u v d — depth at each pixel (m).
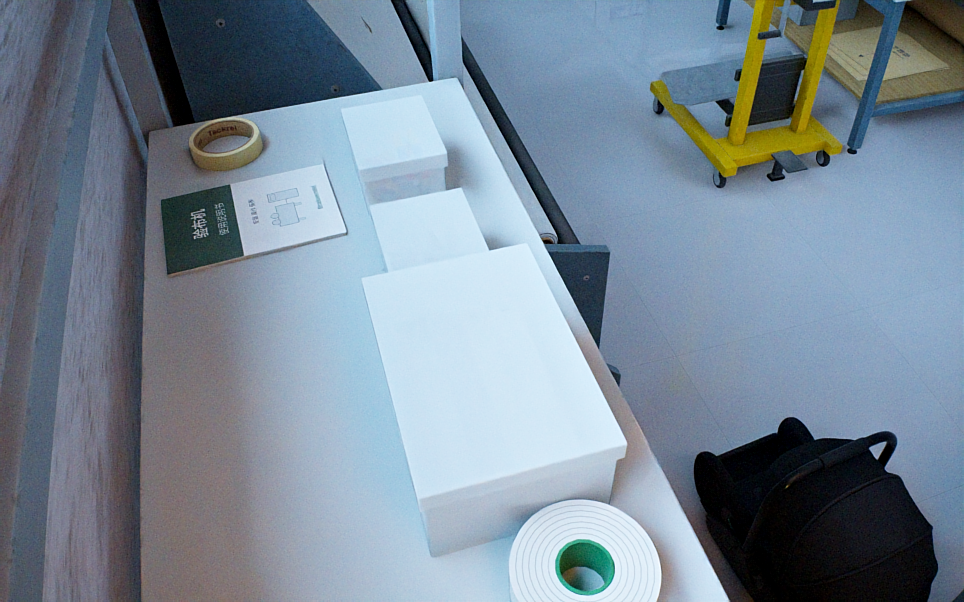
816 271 3.228
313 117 1.149
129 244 1.013
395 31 2.553
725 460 2.428
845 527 1.891
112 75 1.111
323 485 0.715
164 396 0.793
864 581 1.844
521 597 0.594
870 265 3.242
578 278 2.008
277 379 0.804
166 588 0.648
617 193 3.634
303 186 1.022
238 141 1.111
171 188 1.039
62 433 0.639
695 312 3.090
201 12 1.311
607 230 3.453
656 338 3.001
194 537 0.682
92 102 0.767
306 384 0.798
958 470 2.536
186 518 0.695
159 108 1.121
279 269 0.921
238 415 0.773
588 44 4.633
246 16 1.337
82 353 0.737
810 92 3.505
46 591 0.529
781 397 2.786
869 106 3.598
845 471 1.992
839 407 2.745
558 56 4.545
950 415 2.695
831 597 1.893
